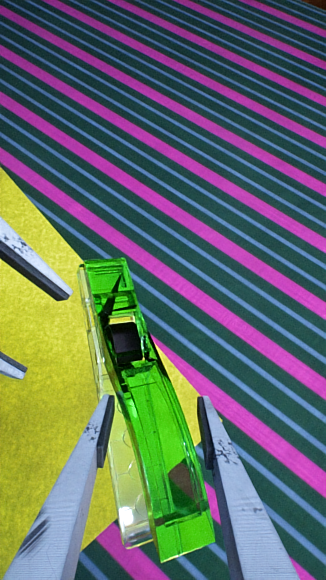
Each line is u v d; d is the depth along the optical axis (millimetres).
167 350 402
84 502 101
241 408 376
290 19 672
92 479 114
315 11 683
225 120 558
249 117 561
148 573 317
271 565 80
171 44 639
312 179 508
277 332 412
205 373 392
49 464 351
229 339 408
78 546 94
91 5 690
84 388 382
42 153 528
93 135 544
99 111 566
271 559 82
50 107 569
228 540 94
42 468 349
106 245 461
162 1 696
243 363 396
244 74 604
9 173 512
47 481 345
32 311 419
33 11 681
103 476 347
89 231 470
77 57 623
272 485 346
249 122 556
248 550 84
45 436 362
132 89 588
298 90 587
